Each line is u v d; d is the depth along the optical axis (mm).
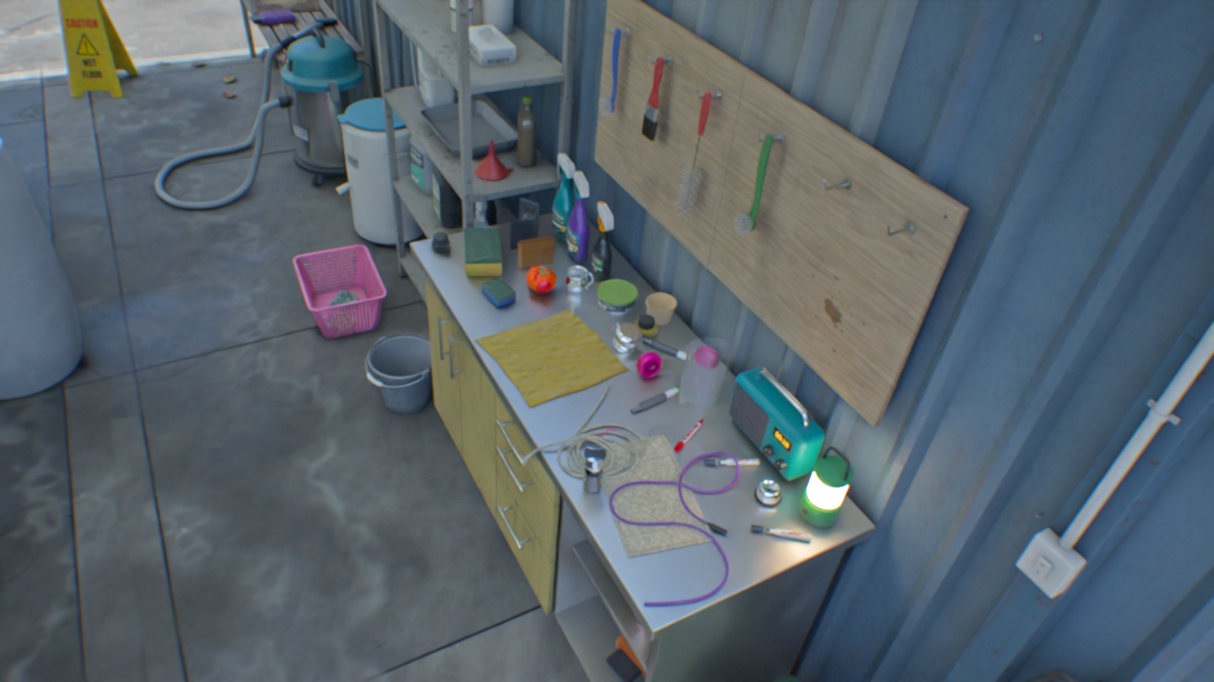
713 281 2267
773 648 2122
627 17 2249
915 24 1480
